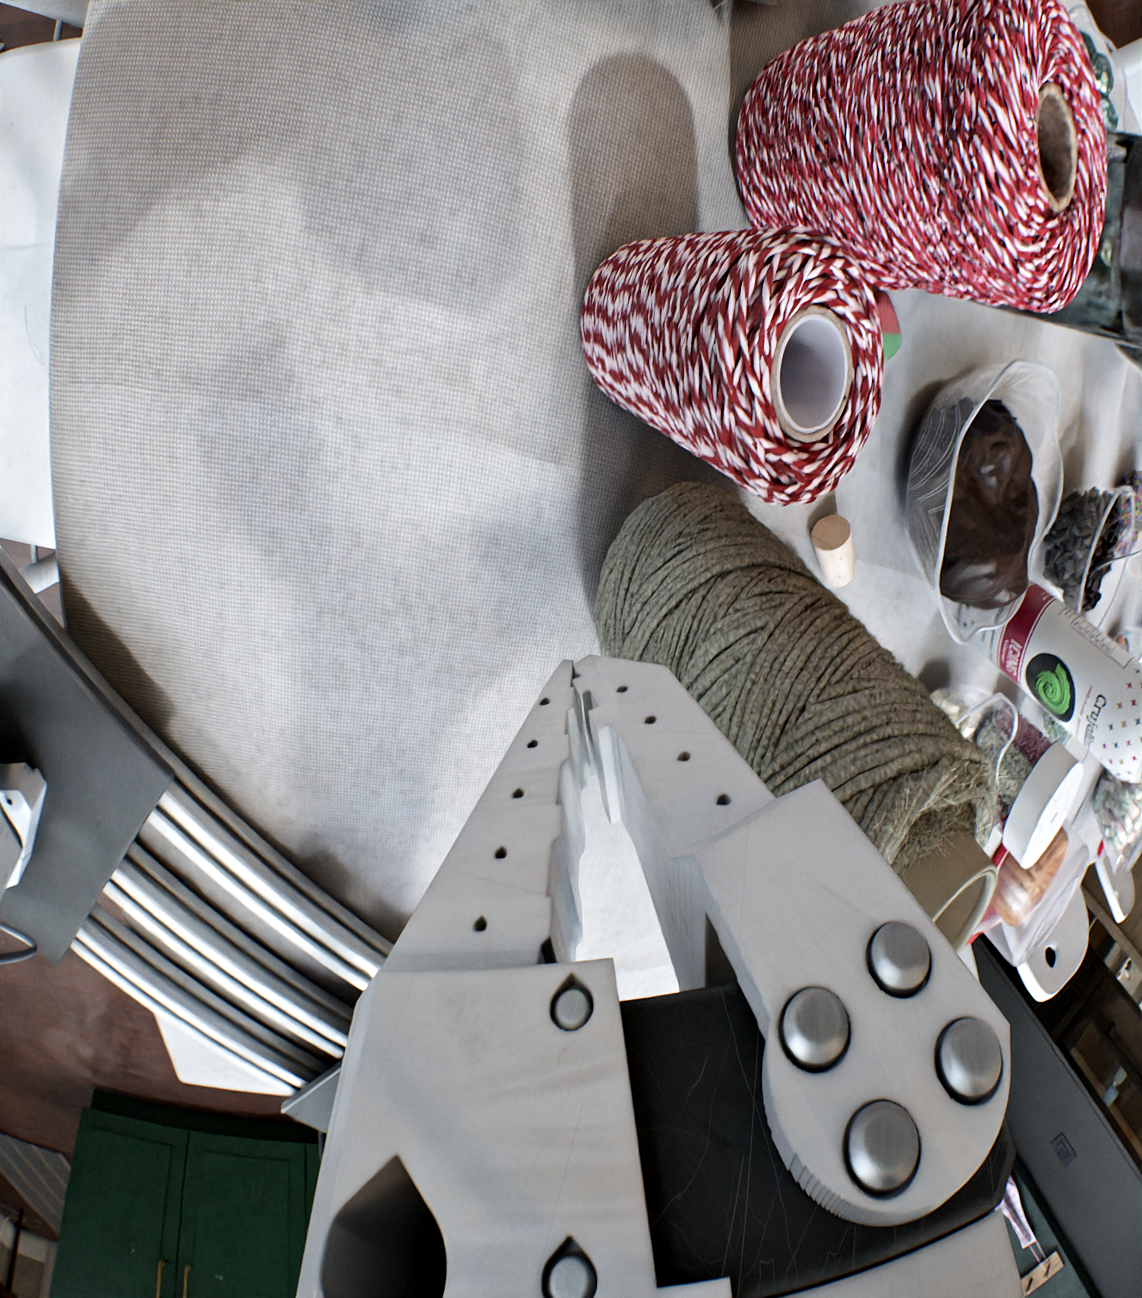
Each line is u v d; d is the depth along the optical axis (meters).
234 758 0.214
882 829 0.100
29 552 0.692
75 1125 1.254
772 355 0.104
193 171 0.132
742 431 0.109
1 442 0.334
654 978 0.370
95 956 0.203
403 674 0.225
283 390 0.171
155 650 0.185
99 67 0.103
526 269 0.182
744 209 0.194
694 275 0.118
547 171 0.170
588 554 0.231
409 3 0.134
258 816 0.228
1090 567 0.304
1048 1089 1.437
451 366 0.187
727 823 0.068
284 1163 1.349
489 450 0.203
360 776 0.237
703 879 0.052
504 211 0.172
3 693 0.141
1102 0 0.824
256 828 0.230
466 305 0.181
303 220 0.152
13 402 0.329
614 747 0.091
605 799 0.099
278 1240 1.154
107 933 0.211
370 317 0.172
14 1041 1.036
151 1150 1.153
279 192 0.145
